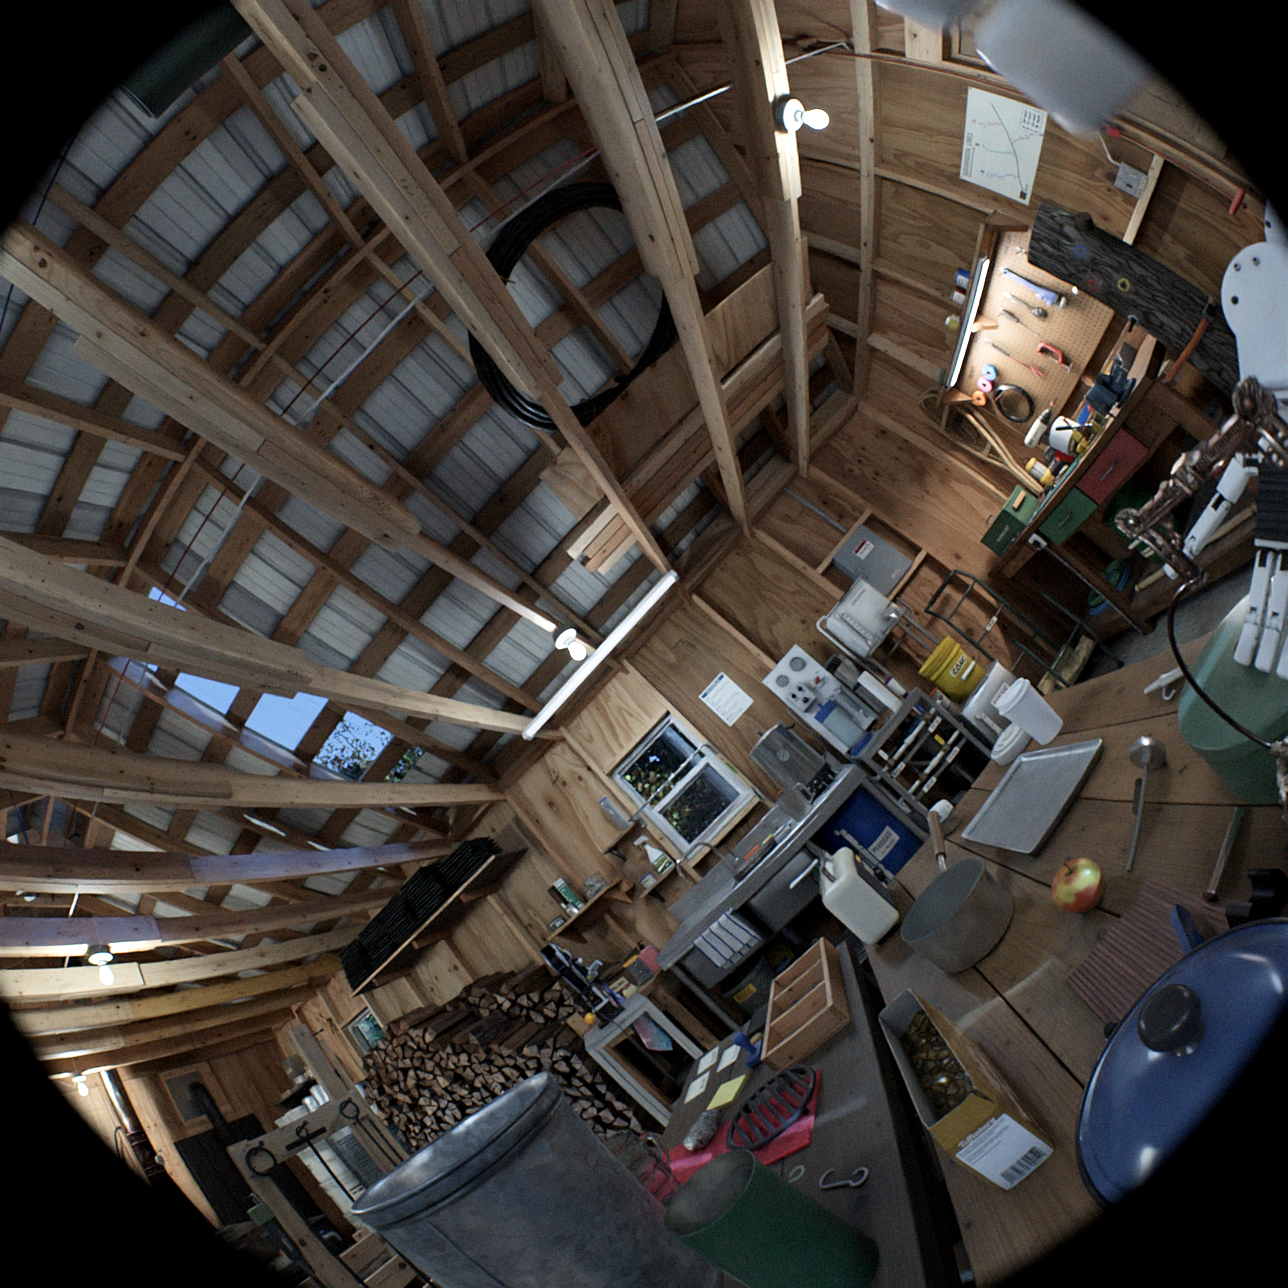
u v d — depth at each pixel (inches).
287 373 65.76
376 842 125.03
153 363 22.26
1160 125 20.43
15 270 9.33
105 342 18.20
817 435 129.75
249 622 85.19
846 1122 15.14
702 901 103.58
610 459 78.64
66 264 12.89
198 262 41.63
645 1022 73.08
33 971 30.79
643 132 36.12
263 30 11.75
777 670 112.47
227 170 34.66
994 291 66.85
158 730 80.03
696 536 135.00
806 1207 8.13
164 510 65.83
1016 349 73.30
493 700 125.05
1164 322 31.48
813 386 128.94
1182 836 10.51
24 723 49.92
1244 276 4.74
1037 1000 11.76
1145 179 27.79
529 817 124.02
